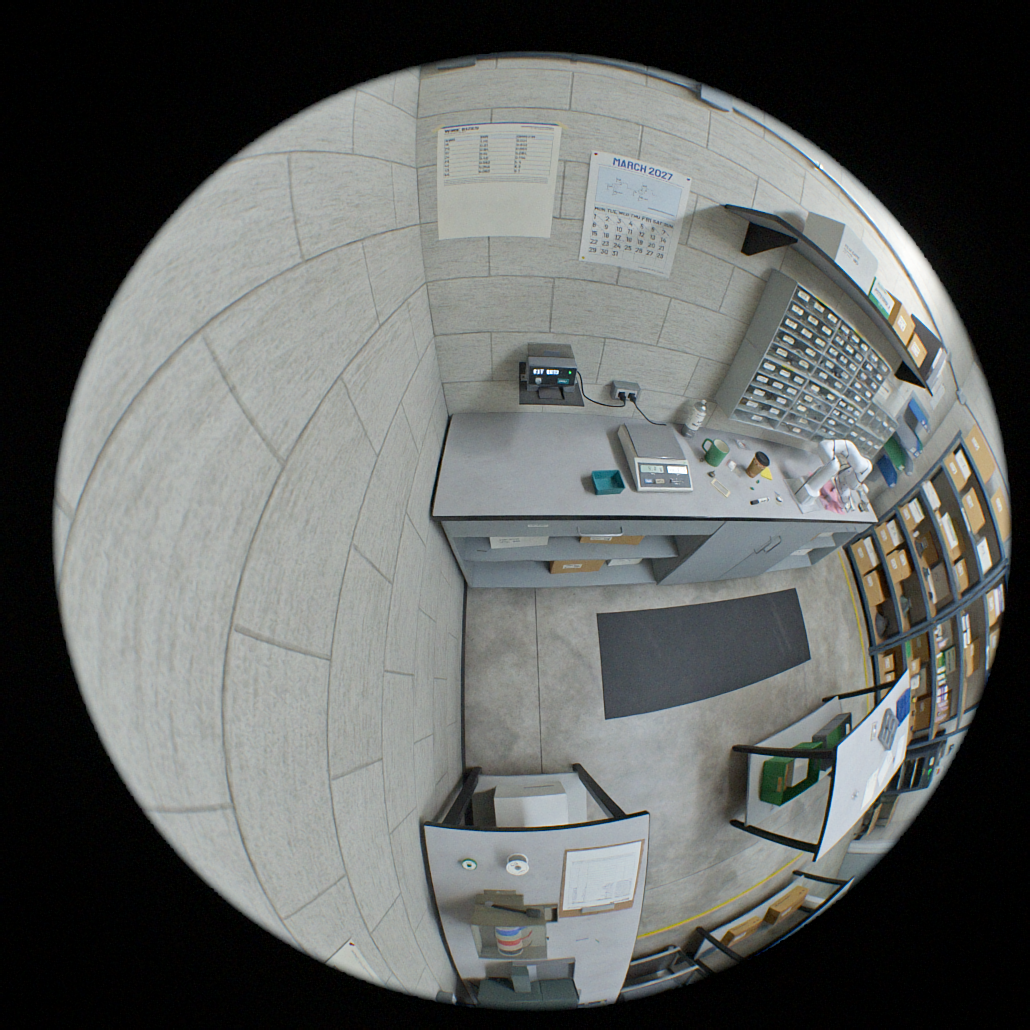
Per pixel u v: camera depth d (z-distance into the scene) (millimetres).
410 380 699
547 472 1019
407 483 743
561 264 648
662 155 252
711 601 1711
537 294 742
